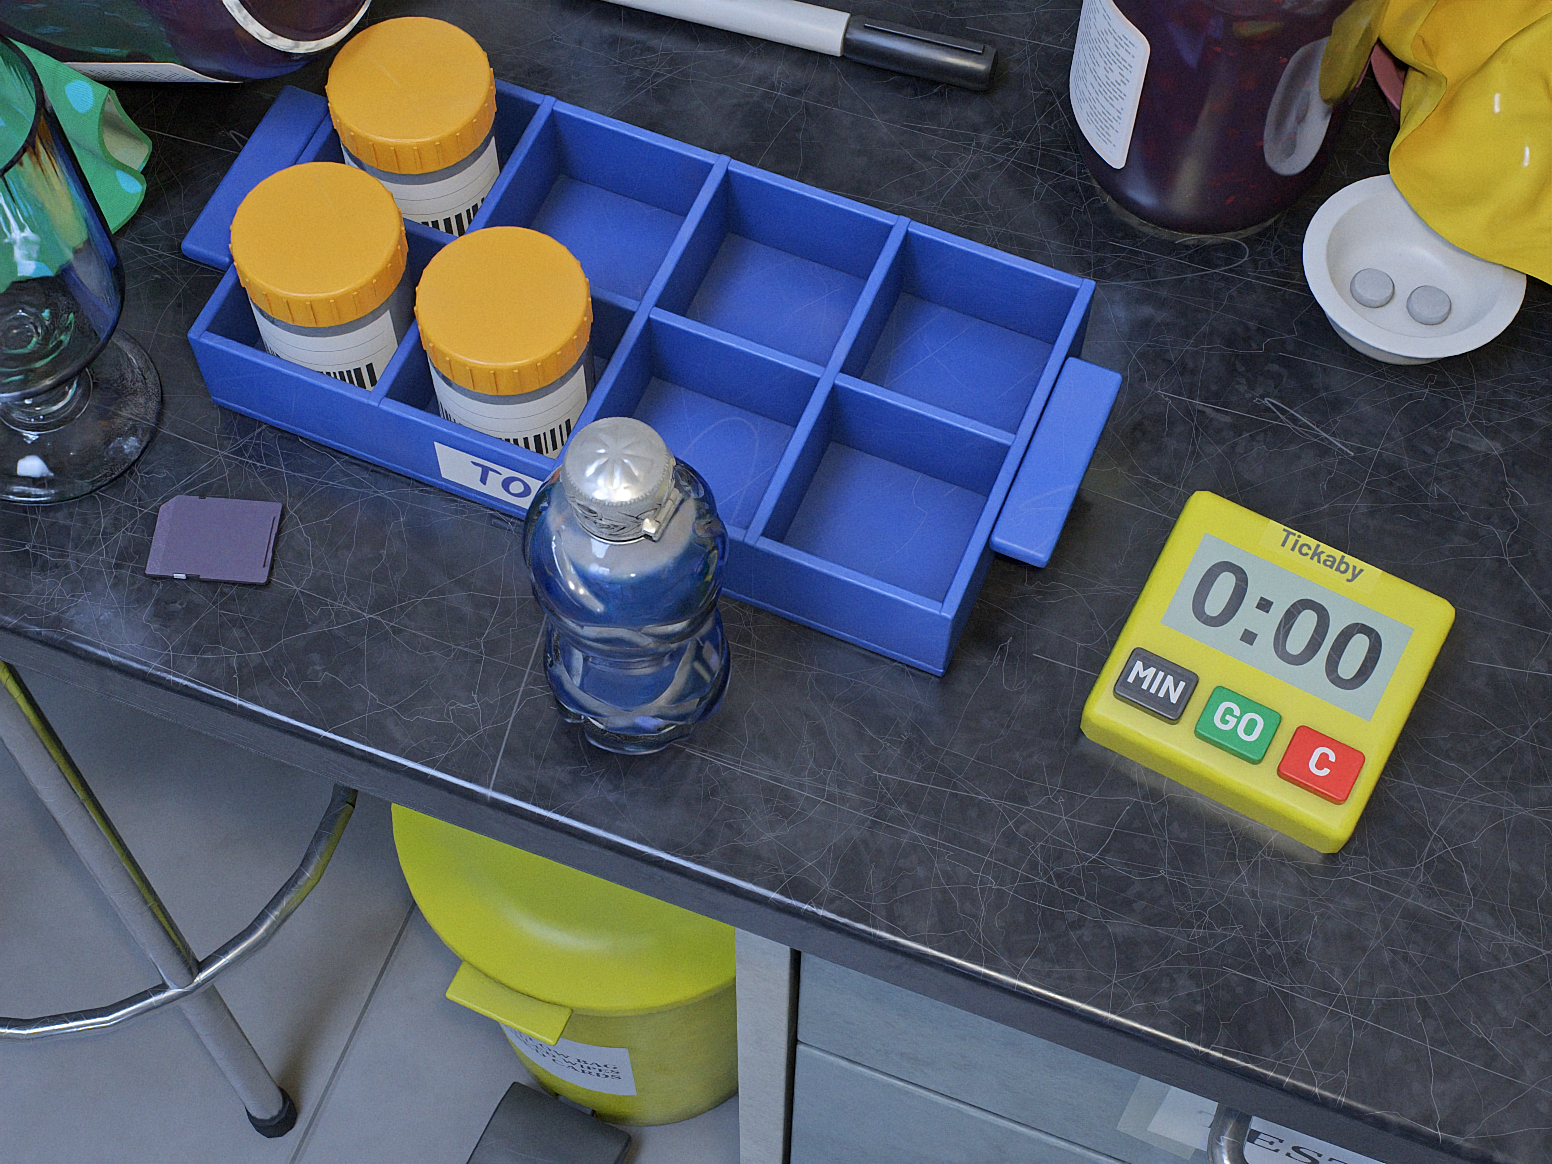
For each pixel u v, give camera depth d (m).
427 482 0.622
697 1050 1.262
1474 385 0.640
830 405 0.606
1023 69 0.690
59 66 0.618
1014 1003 0.566
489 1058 1.429
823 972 0.705
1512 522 0.620
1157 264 0.658
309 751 0.599
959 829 0.579
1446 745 0.590
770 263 0.653
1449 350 0.619
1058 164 0.674
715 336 0.606
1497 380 0.641
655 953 1.120
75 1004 1.443
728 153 0.675
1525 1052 0.554
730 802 0.582
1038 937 0.566
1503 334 0.648
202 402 0.635
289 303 0.583
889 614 0.579
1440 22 0.656
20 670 1.548
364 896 1.476
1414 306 0.642
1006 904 0.570
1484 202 0.626
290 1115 1.398
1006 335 0.642
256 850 1.490
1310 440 0.631
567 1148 1.367
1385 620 0.576
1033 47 0.694
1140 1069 0.574
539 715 0.593
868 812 0.581
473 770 0.586
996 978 0.562
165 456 0.627
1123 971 0.562
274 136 0.635
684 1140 1.406
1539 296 0.653
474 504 0.621
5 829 1.496
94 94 0.617
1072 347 0.612
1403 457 0.629
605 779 0.585
